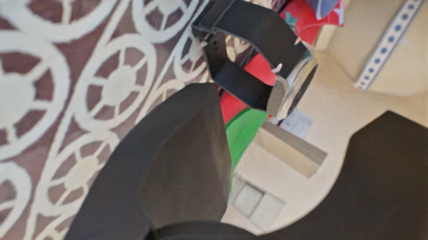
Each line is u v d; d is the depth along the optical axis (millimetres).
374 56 442
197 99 132
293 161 571
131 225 87
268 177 971
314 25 311
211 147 140
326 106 838
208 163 141
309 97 853
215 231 96
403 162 94
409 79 448
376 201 83
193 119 122
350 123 821
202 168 138
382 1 446
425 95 730
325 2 301
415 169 92
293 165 608
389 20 431
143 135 115
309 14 307
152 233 89
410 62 434
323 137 863
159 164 109
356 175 90
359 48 459
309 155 475
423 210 80
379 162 94
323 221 80
